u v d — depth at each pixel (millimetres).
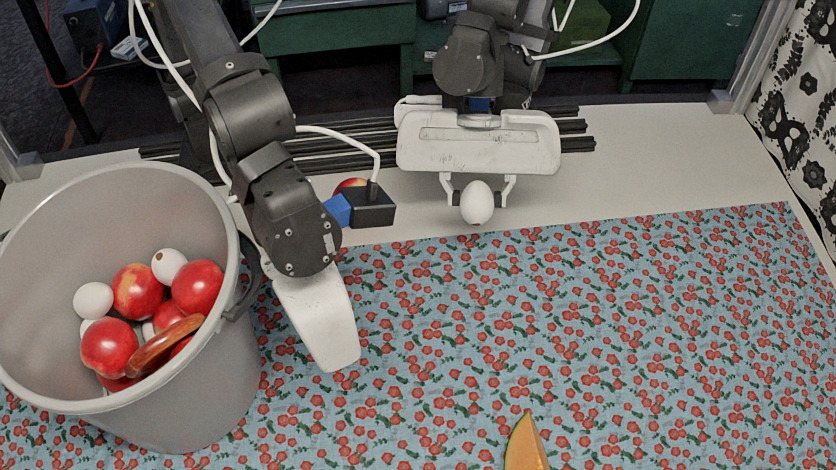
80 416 447
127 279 609
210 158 837
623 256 788
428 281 761
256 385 647
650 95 1017
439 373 683
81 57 1695
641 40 1855
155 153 893
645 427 638
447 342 708
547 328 720
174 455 611
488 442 631
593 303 742
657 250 795
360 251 789
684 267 778
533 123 639
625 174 886
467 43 564
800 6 772
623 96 1011
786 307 735
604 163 899
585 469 610
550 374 682
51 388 503
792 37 810
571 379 678
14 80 2203
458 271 771
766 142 936
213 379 511
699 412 646
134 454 607
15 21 2547
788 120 867
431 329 719
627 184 873
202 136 798
